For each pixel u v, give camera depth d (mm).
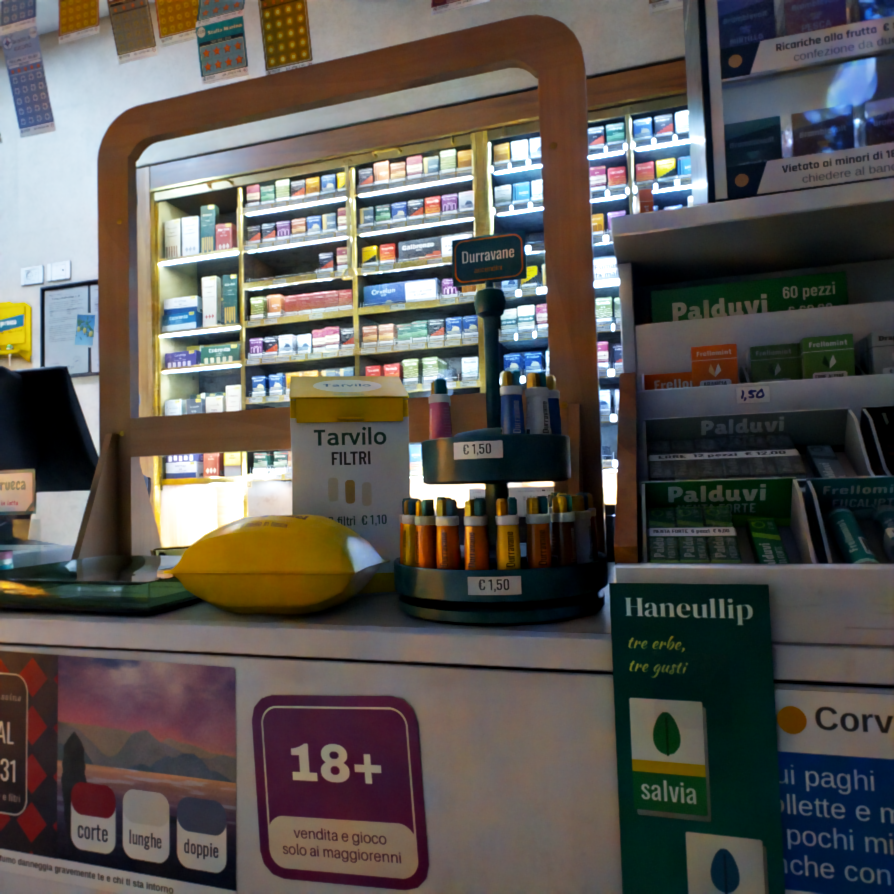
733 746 440
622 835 457
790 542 517
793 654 436
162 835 568
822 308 749
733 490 532
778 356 705
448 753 500
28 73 1404
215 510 2991
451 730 500
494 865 487
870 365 666
